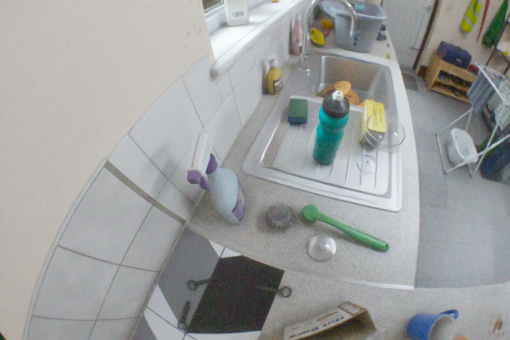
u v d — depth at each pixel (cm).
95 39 16.6
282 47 87.4
